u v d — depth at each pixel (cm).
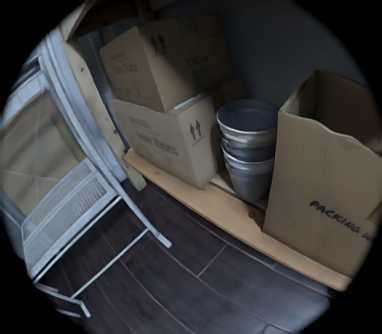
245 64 51.8
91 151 36.8
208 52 36.1
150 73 30.7
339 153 14.4
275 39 37.6
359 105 25.4
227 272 51.4
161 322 41.2
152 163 64.2
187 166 46.6
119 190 46.4
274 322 33.2
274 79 48.3
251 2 31.9
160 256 60.7
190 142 40.7
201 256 57.8
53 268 59.7
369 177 11.8
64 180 59.6
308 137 16.6
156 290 50.8
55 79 23.8
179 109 36.1
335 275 23.2
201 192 50.5
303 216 24.1
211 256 57.0
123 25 59.0
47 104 50.7
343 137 13.2
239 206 44.4
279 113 17.7
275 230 33.1
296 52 36.1
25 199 51.0
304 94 23.2
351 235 17.0
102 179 51.8
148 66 29.5
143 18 51.4
